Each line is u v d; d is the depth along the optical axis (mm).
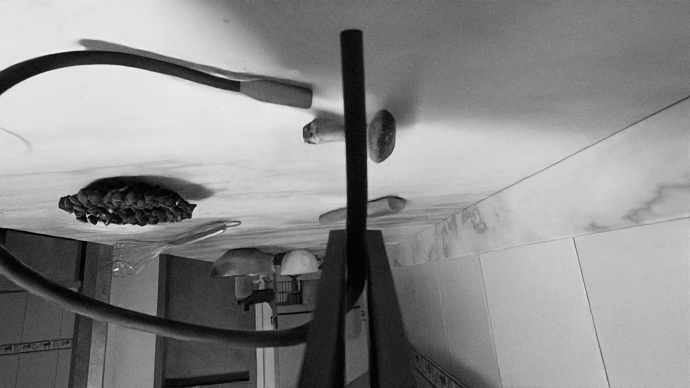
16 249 2118
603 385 381
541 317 479
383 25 151
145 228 560
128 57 150
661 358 313
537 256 478
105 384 3970
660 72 211
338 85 195
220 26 144
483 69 191
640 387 336
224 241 794
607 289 365
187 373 4243
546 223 403
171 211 356
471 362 725
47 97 185
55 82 173
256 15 140
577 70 201
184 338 123
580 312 406
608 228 319
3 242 2125
